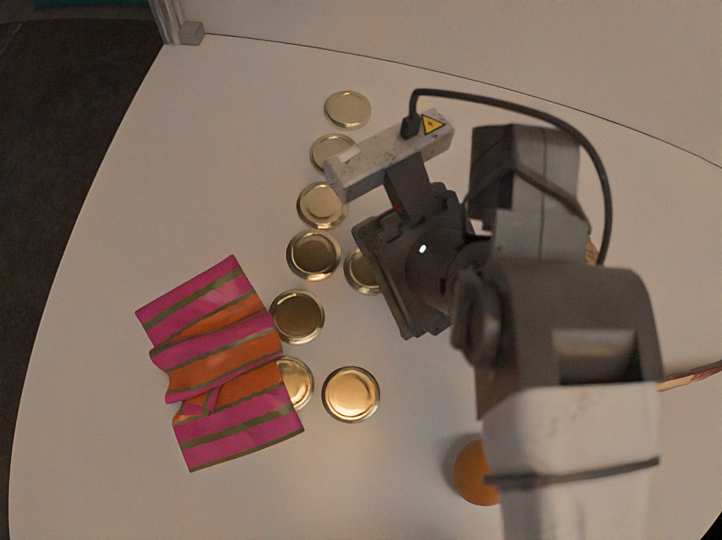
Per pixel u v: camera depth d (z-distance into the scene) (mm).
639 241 557
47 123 1537
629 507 136
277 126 591
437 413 483
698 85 484
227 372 451
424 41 583
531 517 147
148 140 580
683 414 482
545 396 156
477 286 196
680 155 609
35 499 423
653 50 470
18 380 1229
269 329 461
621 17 445
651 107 562
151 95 604
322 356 499
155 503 438
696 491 444
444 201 343
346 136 578
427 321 352
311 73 621
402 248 334
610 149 602
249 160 573
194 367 444
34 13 1767
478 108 612
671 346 511
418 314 348
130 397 475
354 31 593
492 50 566
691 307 529
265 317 468
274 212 551
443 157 583
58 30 1710
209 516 438
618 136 611
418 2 523
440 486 457
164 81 613
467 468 415
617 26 461
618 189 581
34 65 1641
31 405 462
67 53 1657
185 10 602
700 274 545
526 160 219
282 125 591
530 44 537
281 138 585
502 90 624
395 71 627
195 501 442
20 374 1236
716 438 468
